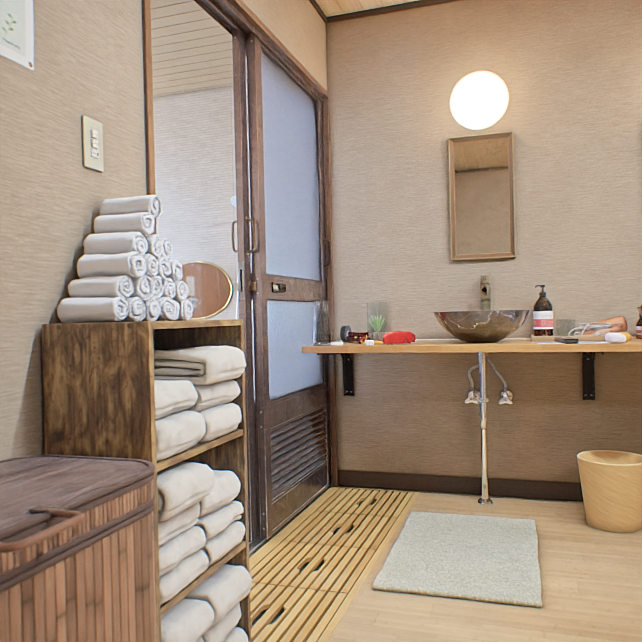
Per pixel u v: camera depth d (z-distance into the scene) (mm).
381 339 3130
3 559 804
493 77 2986
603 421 2938
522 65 3021
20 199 1311
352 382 3295
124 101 1655
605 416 2935
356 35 3273
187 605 1431
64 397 1328
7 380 1269
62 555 901
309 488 3019
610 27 2899
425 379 3193
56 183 1411
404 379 3226
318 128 3264
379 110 3242
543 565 2230
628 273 2894
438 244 3160
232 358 1553
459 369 3139
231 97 4434
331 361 3313
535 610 1896
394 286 3234
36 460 1221
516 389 3056
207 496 1493
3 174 1270
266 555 2392
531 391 3035
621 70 2888
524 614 1873
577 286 2962
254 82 2516
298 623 1852
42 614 866
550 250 2997
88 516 958
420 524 2664
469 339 2741
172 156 4589
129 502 1055
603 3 2906
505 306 3065
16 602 824
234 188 4439
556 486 3000
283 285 2739
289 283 2821
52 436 1339
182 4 3264
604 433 2937
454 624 1823
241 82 2493
